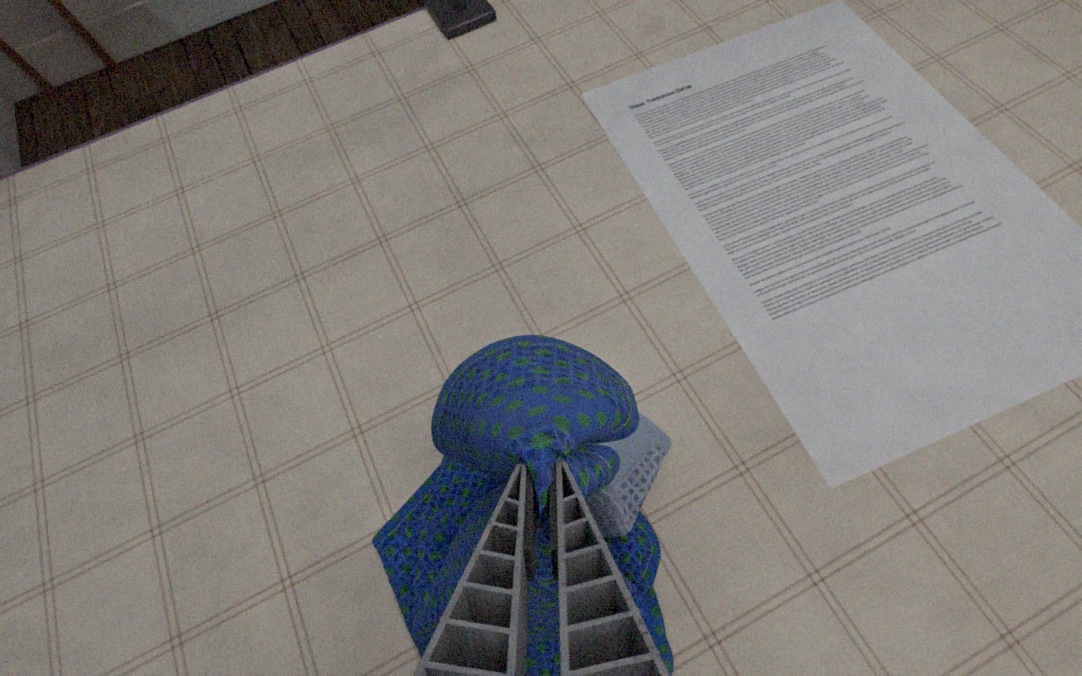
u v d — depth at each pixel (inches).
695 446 14.96
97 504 15.65
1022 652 12.43
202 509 15.34
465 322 17.14
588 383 7.80
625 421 7.80
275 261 18.72
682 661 12.90
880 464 14.36
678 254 17.54
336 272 18.32
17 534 15.47
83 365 17.61
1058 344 15.31
